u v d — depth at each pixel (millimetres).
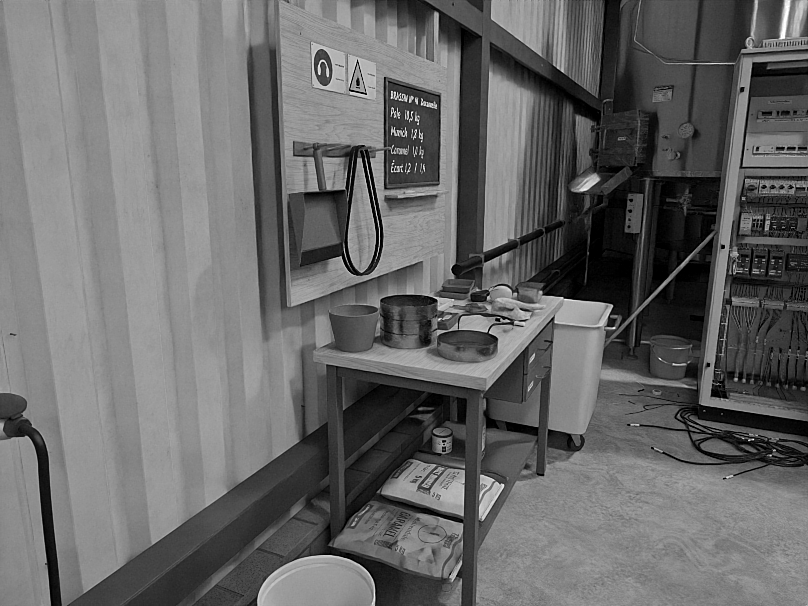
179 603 1682
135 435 1494
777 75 3537
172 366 1625
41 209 1210
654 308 6408
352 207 2118
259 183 1878
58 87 1219
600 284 7700
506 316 2376
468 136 3333
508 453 2744
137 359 1466
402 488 2303
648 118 4155
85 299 1350
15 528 1226
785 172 3495
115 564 1466
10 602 1232
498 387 2430
